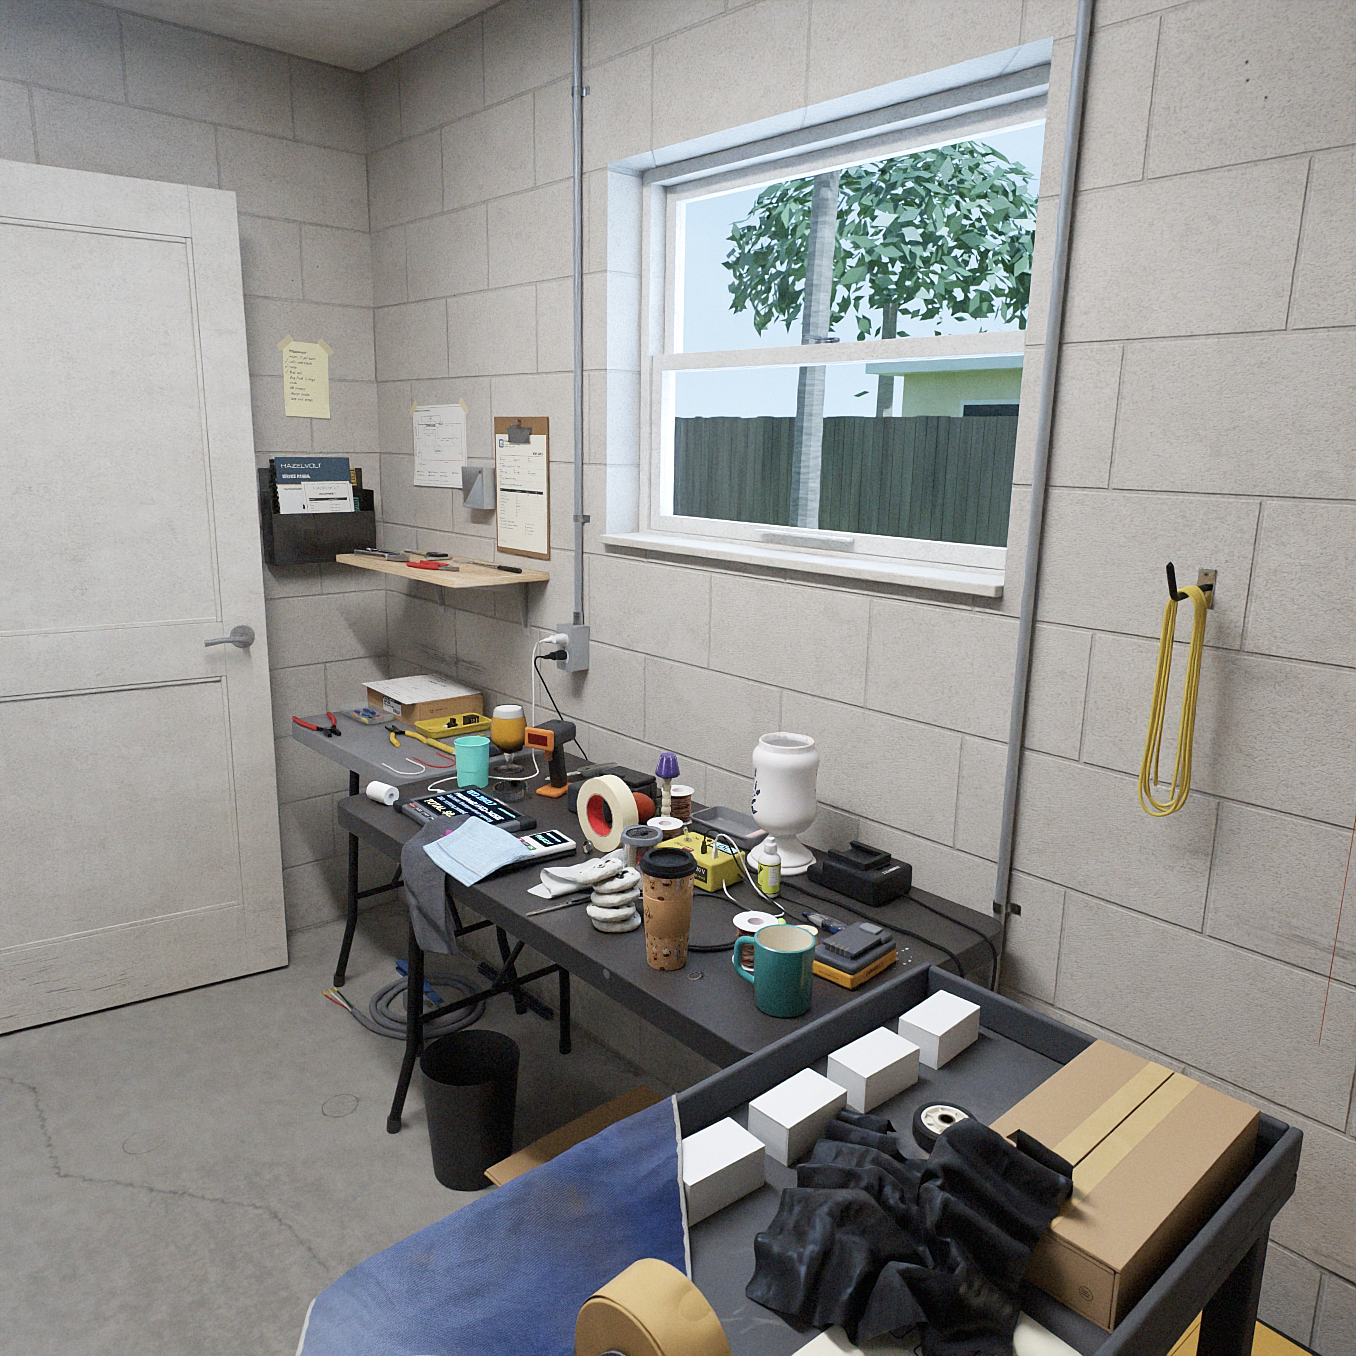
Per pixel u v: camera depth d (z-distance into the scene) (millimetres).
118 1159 2191
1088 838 1594
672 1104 1010
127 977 2741
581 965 1553
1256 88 1302
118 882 2694
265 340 2840
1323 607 1319
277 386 2881
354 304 2985
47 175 2329
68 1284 1875
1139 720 1511
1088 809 1588
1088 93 1451
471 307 2649
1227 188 1339
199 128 2648
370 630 3189
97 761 2614
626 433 2354
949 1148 896
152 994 2783
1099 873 1588
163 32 2562
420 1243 844
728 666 2127
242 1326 1792
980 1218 843
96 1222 2019
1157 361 1429
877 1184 927
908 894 1768
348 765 2507
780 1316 838
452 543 2870
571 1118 2342
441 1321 784
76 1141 2245
